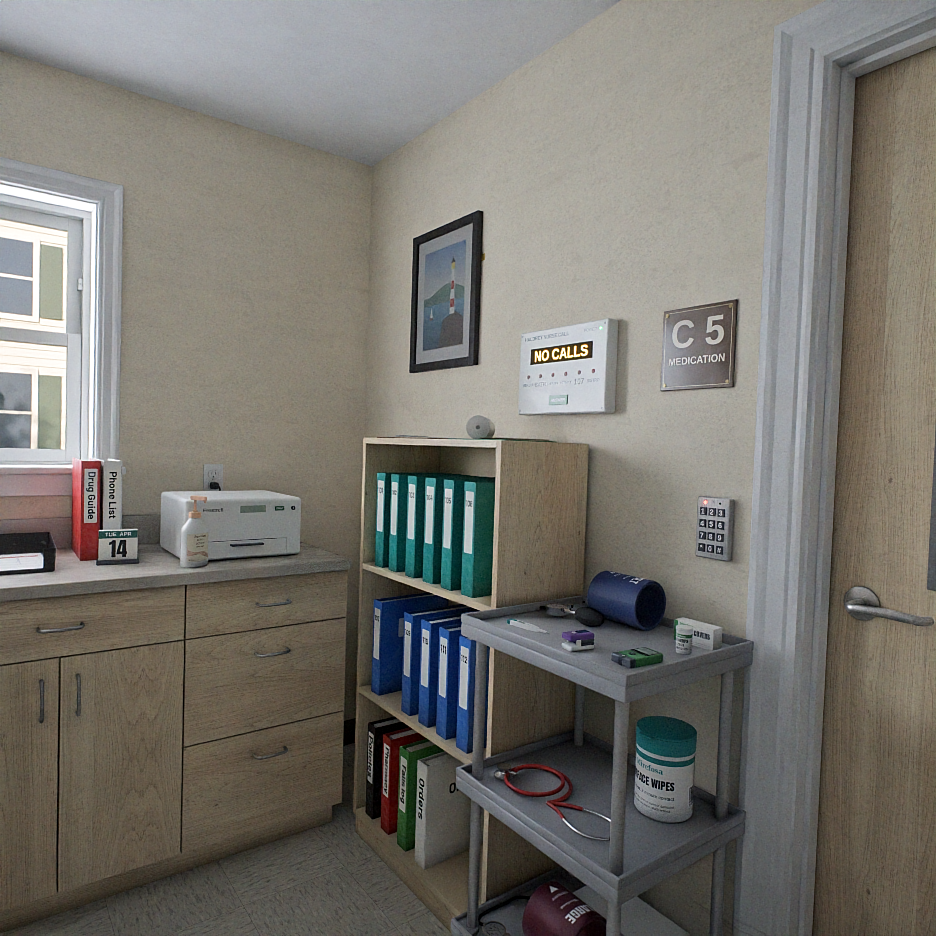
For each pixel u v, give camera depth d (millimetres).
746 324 1421
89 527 1955
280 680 2033
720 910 1385
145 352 2296
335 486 2744
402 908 1836
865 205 1303
